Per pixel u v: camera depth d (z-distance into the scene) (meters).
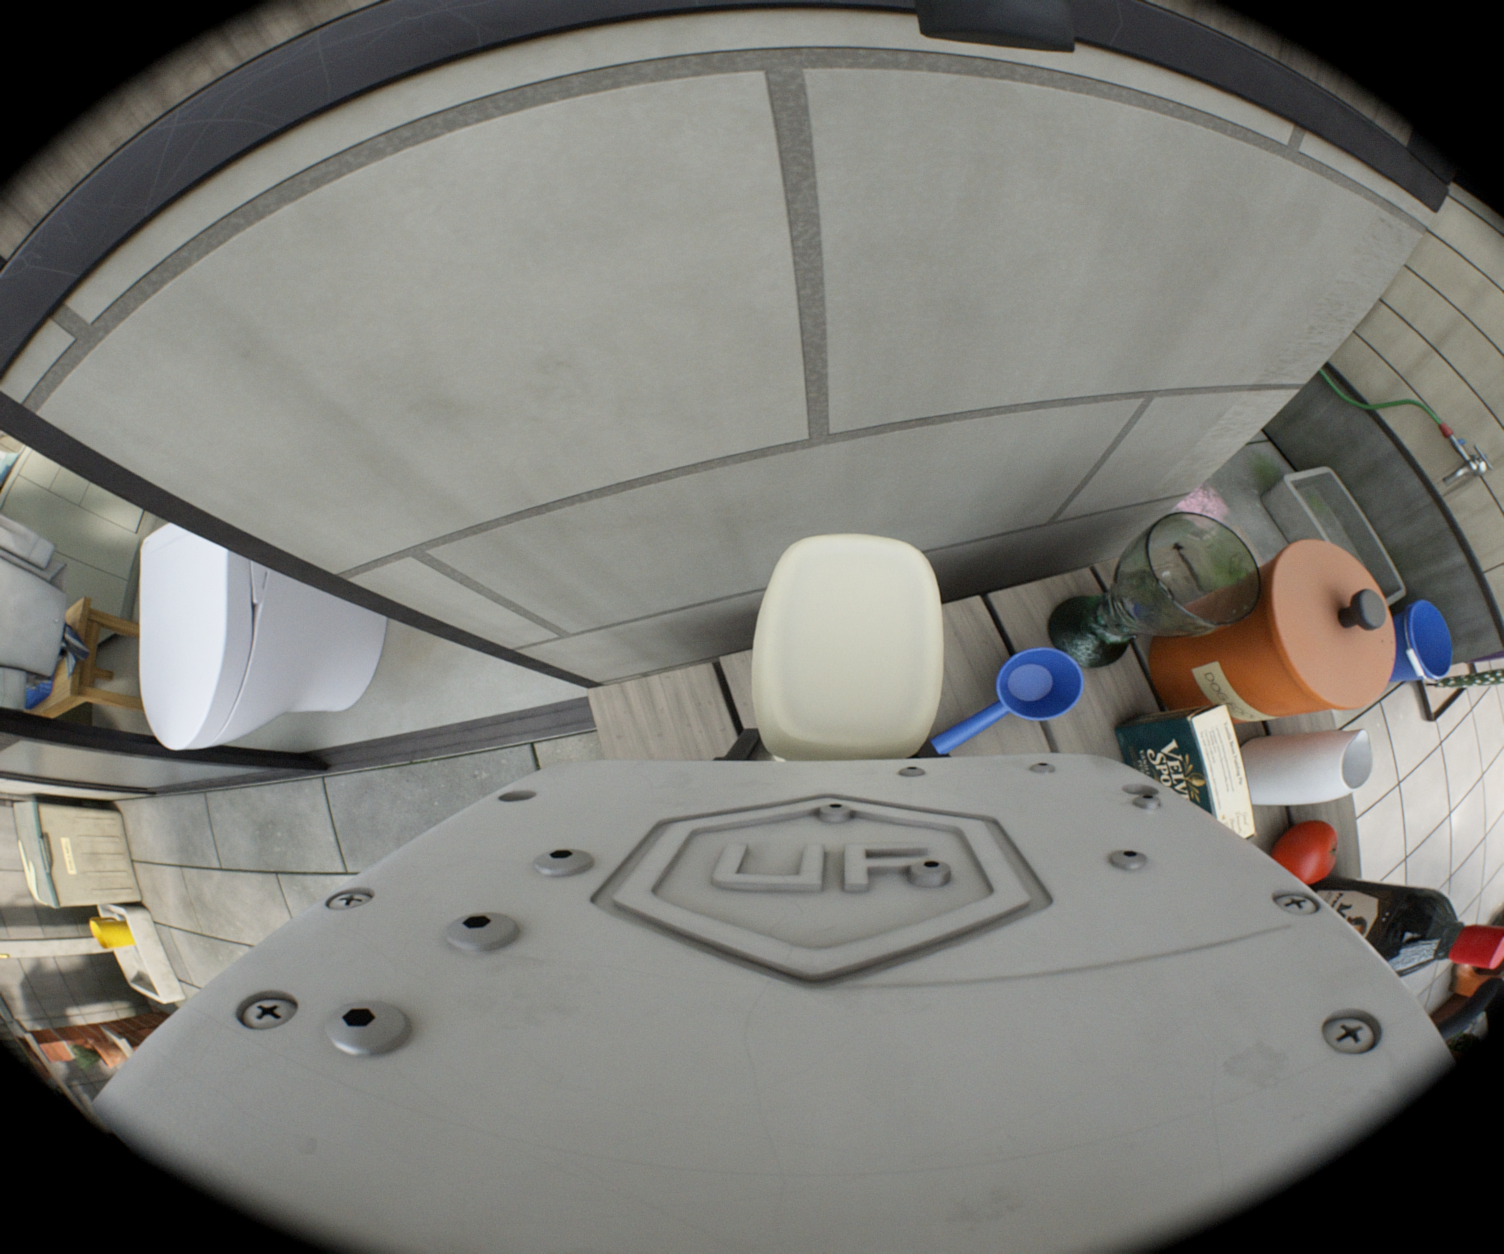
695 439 0.221
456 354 0.139
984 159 0.089
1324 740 0.213
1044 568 0.571
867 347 0.180
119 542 1.335
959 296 0.155
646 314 0.145
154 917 0.893
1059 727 0.333
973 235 0.124
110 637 1.374
